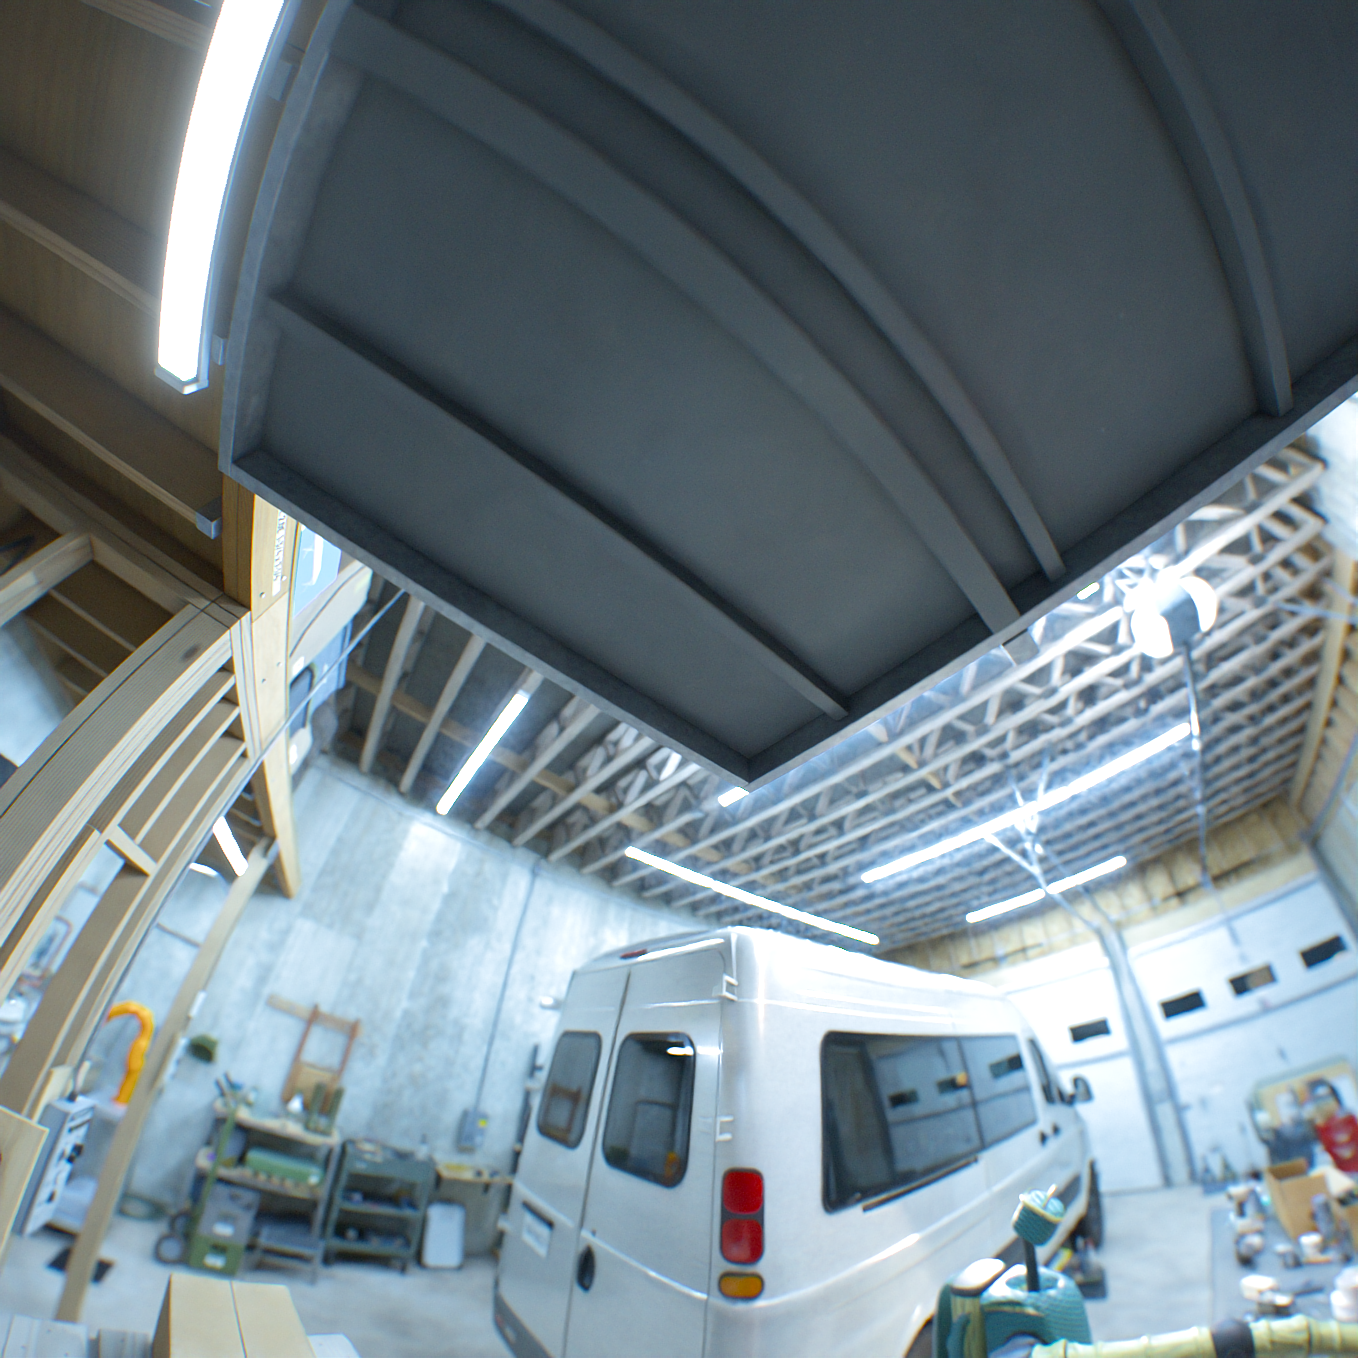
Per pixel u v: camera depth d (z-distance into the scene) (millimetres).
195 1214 1125
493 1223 2613
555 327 443
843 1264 1016
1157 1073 3538
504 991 4002
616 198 303
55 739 441
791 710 884
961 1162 1659
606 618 752
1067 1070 4361
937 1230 1301
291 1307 359
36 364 389
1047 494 538
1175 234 274
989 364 435
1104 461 489
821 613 721
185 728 760
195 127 191
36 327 385
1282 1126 1571
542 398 504
